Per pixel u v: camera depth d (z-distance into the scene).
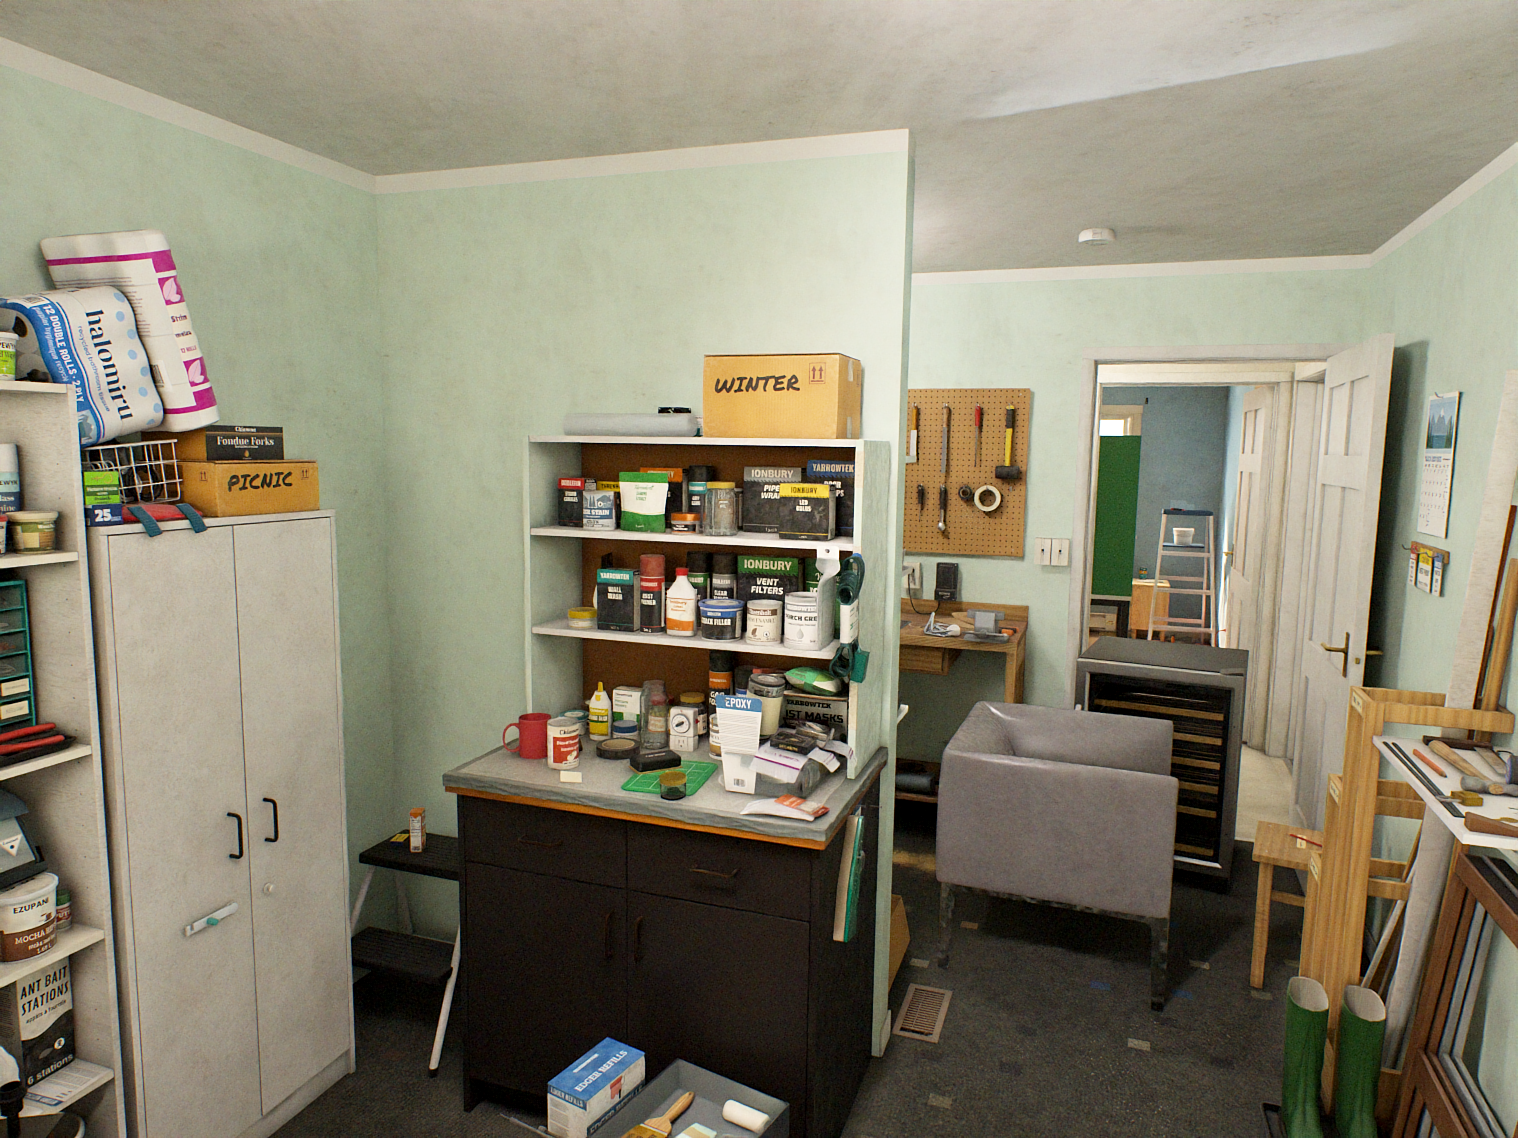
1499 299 2.520
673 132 2.496
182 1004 2.118
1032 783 3.015
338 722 2.508
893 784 2.717
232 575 2.179
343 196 2.841
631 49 1.974
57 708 1.932
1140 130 2.423
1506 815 1.854
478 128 2.489
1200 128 2.401
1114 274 4.185
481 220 2.855
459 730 3.078
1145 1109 2.531
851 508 2.472
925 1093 2.580
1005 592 4.480
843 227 2.514
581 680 2.882
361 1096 2.533
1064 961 3.258
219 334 2.475
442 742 3.104
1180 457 8.818
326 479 2.839
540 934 2.349
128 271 1.962
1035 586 4.434
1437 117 2.296
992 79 2.104
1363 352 3.321
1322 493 3.923
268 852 2.317
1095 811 2.956
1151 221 3.378
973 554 4.509
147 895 2.025
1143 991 3.084
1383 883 2.683
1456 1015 2.318
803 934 2.123
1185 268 4.094
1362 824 2.399
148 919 2.030
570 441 2.516
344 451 2.899
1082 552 4.341
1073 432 4.309
